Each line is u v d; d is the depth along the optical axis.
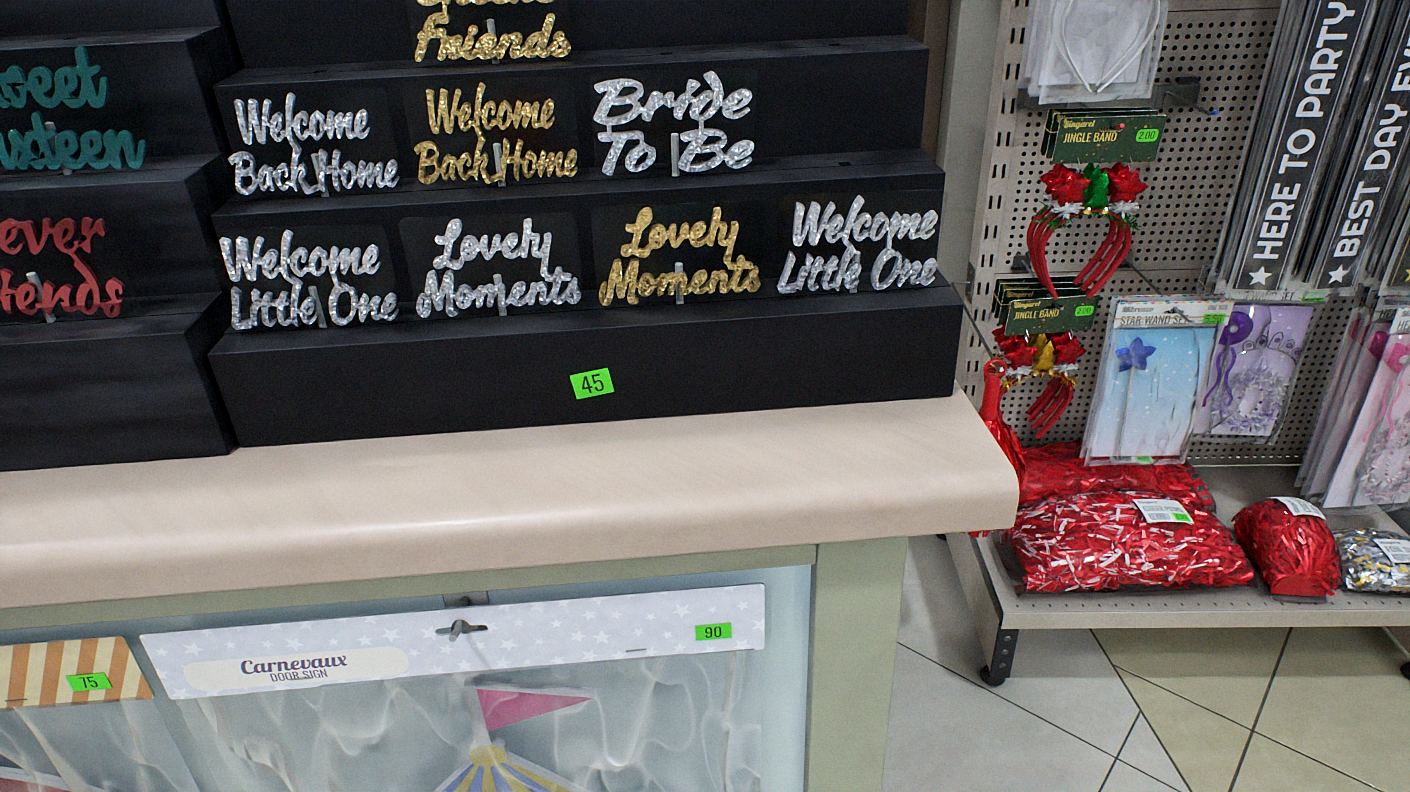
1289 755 1.320
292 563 0.444
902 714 1.409
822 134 0.544
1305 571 1.318
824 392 0.518
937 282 0.521
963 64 1.604
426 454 0.494
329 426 0.503
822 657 0.537
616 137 0.501
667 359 0.498
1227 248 1.266
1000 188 1.393
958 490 0.457
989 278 1.471
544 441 0.501
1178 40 1.277
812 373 0.511
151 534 0.442
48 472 0.492
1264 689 1.426
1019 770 1.315
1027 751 1.343
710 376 0.506
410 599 0.512
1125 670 1.471
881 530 0.463
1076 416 1.604
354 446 0.504
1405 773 1.288
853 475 0.463
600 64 0.514
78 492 0.475
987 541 1.491
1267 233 1.191
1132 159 1.166
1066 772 1.309
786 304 0.502
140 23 0.522
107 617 0.477
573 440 0.501
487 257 0.478
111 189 0.471
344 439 0.509
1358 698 1.404
